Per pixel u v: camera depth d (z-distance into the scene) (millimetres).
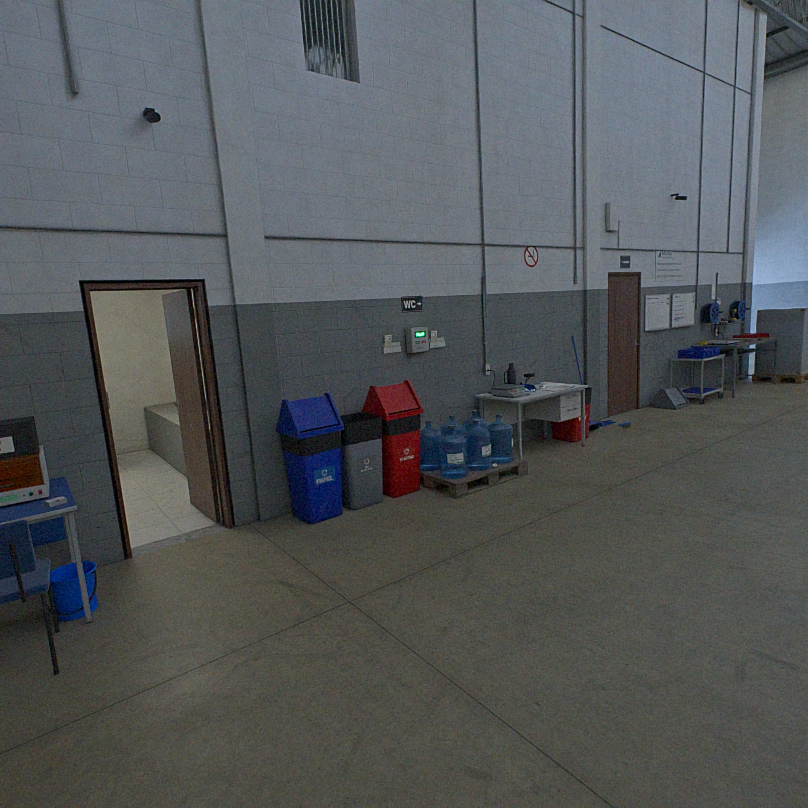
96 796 1967
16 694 2559
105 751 2174
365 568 3592
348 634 2858
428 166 5323
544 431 6704
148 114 3667
